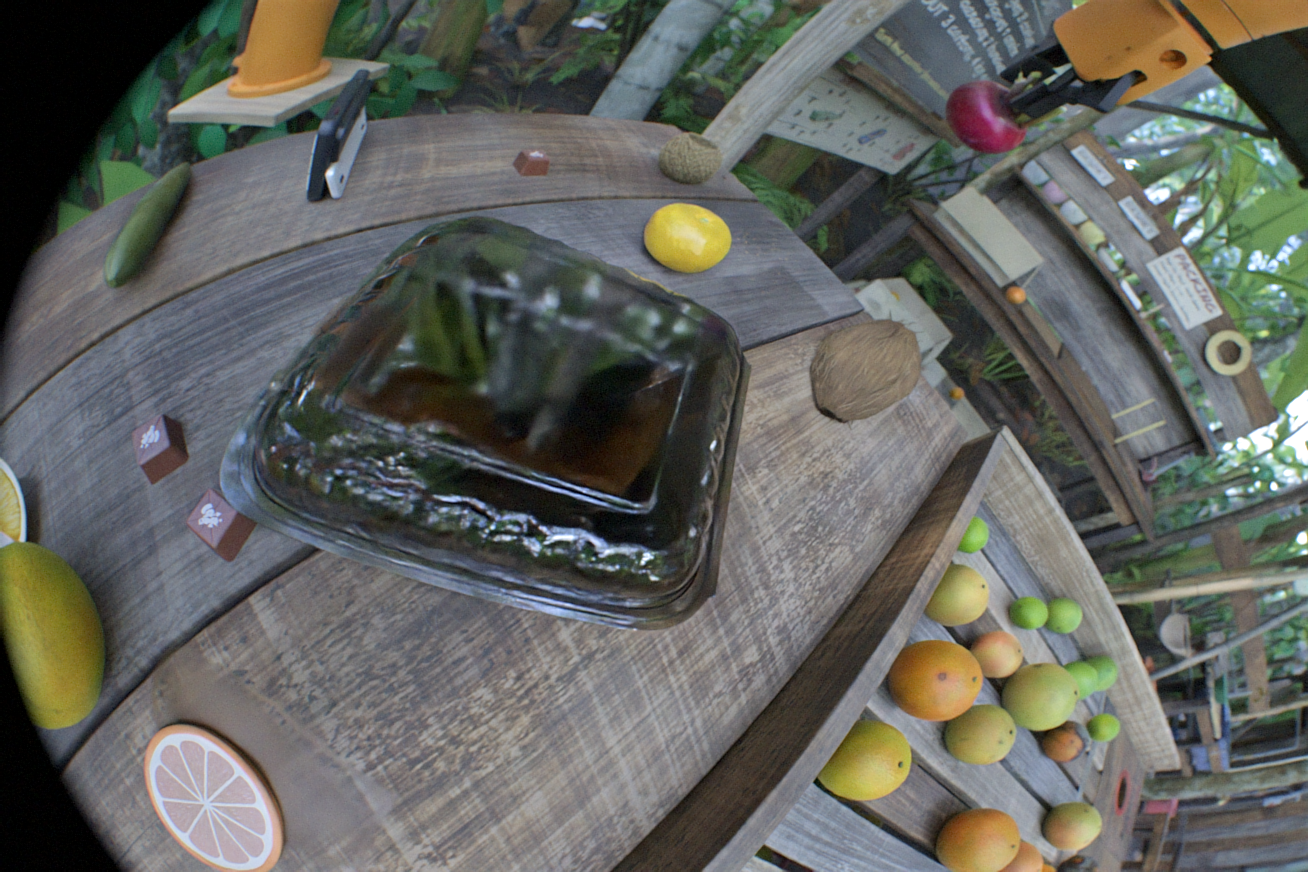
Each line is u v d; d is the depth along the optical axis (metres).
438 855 0.103
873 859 0.245
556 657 0.183
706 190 0.428
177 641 0.068
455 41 0.594
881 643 0.242
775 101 0.485
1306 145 0.590
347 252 0.170
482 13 0.539
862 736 0.240
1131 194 1.126
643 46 0.591
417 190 0.210
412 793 0.113
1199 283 1.169
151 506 0.072
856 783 0.220
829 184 2.159
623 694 0.193
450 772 0.129
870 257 1.394
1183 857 1.858
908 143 0.894
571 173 0.312
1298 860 0.959
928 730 0.333
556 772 0.156
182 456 0.088
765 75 0.445
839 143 0.766
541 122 0.316
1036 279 1.577
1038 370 1.330
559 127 0.329
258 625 0.101
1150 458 1.679
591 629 0.199
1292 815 1.390
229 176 0.098
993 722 0.309
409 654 0.142
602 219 0.313
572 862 0.135
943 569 0.305
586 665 0.189
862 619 0.281
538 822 0.138
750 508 0.289
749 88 0.468
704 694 0.217
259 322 0.128
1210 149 1.246
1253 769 0.656
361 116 0.161
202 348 0.101
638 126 0.417
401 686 0.134
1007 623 0.472
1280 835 1.319
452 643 0.156
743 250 0.414
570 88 1.155
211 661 0.077
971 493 0.376
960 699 0.279
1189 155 1.436
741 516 0.282
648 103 0.759
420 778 0.119
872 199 2.484
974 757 0.299
